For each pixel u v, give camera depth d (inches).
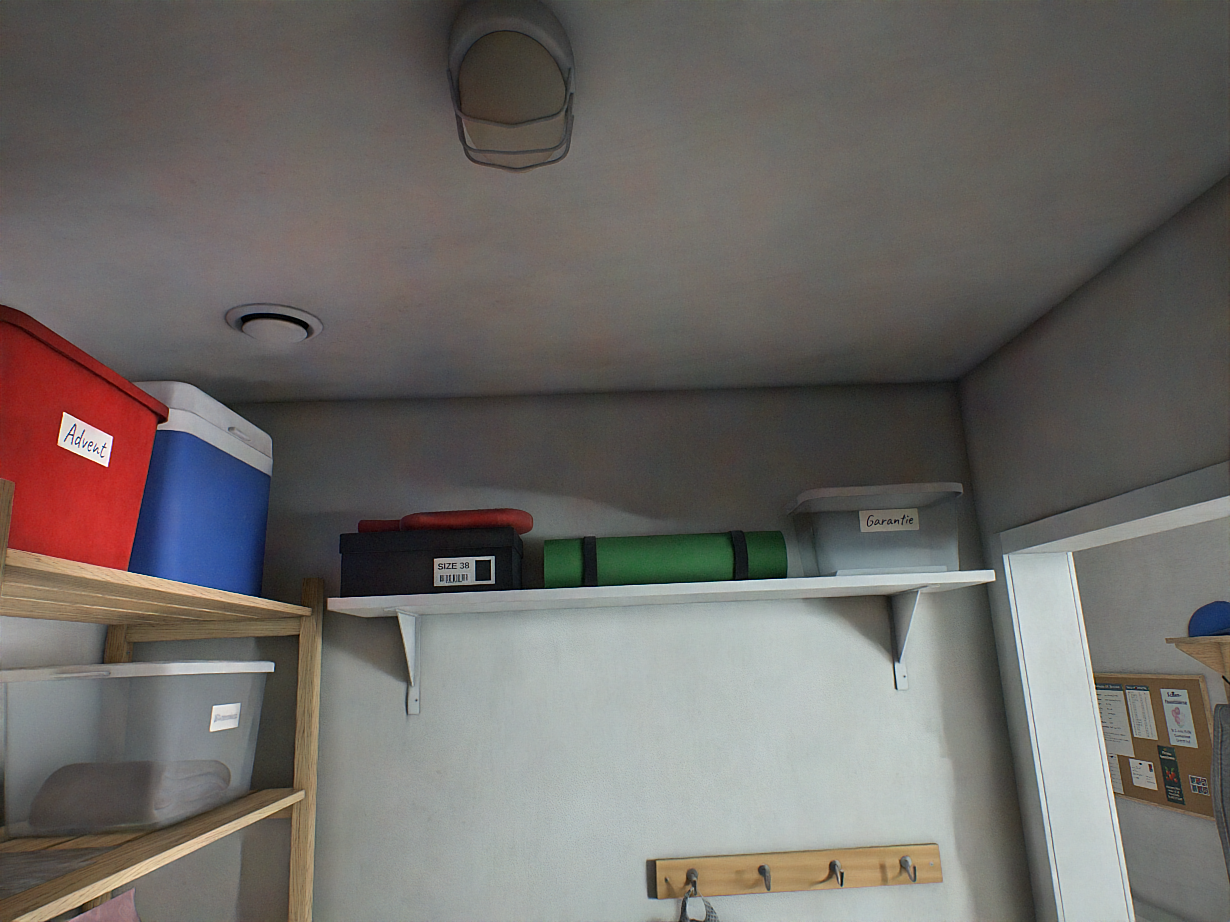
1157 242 47.73
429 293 51.64
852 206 43.84
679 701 66.39
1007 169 41.09
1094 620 146.01
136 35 30.00
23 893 34.21
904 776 65.67
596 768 64.99
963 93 35.28
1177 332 46.41
